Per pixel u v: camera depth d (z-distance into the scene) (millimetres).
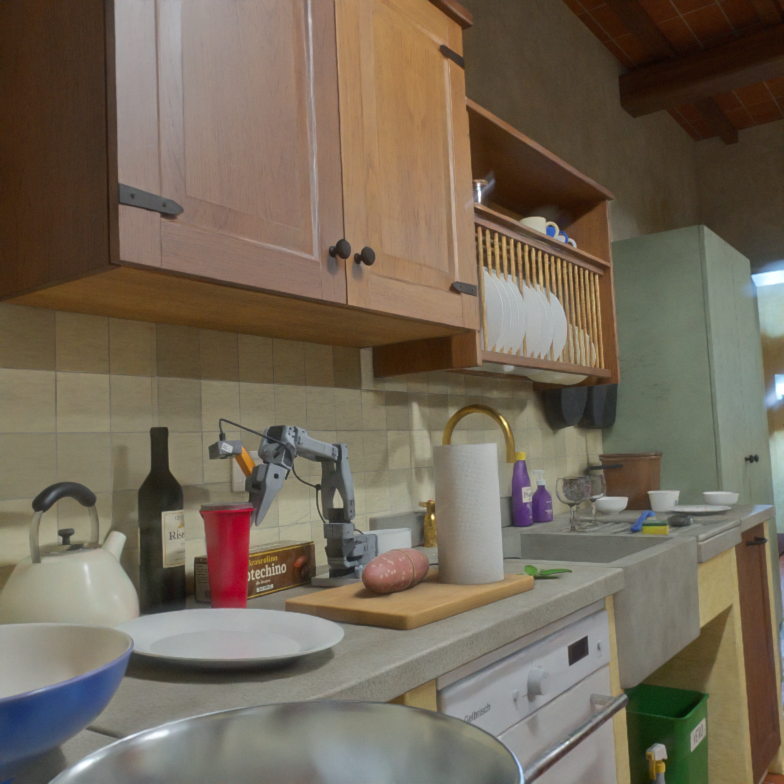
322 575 1509
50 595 1052
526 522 2399
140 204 1032
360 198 1427
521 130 2813
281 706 450
